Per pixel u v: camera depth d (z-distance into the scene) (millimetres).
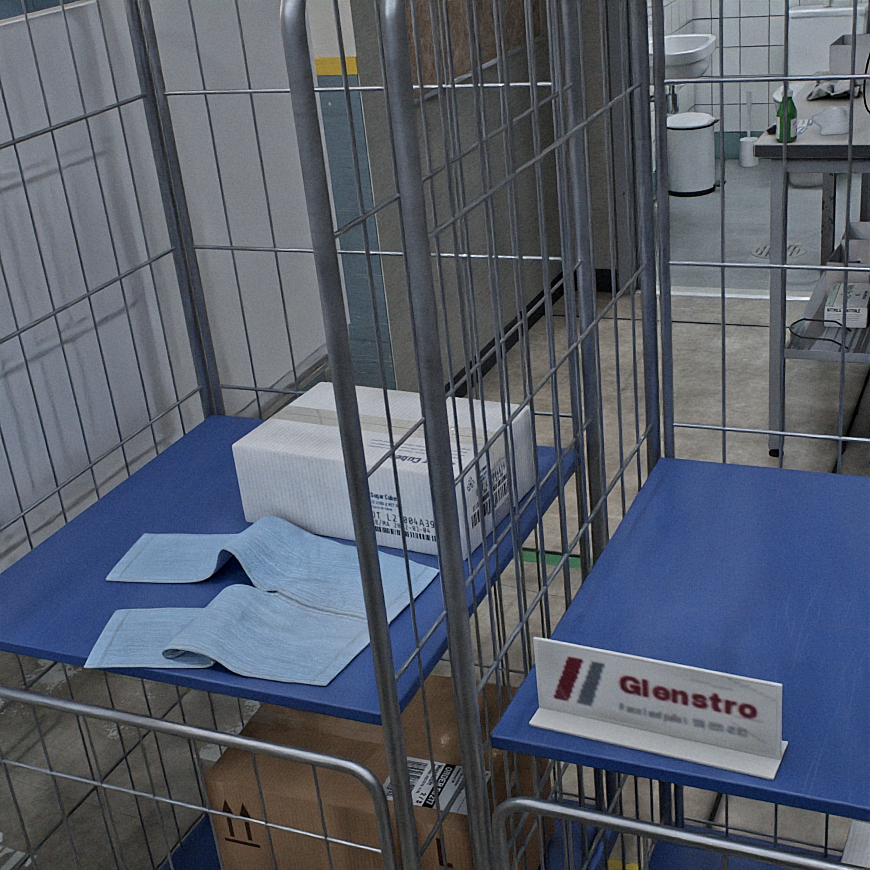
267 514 1867
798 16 6539
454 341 4451
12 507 1947
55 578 1802
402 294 4052
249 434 1870
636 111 1745
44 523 2016
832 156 3438
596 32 4959
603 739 1365
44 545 1894
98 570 1810
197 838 2356
